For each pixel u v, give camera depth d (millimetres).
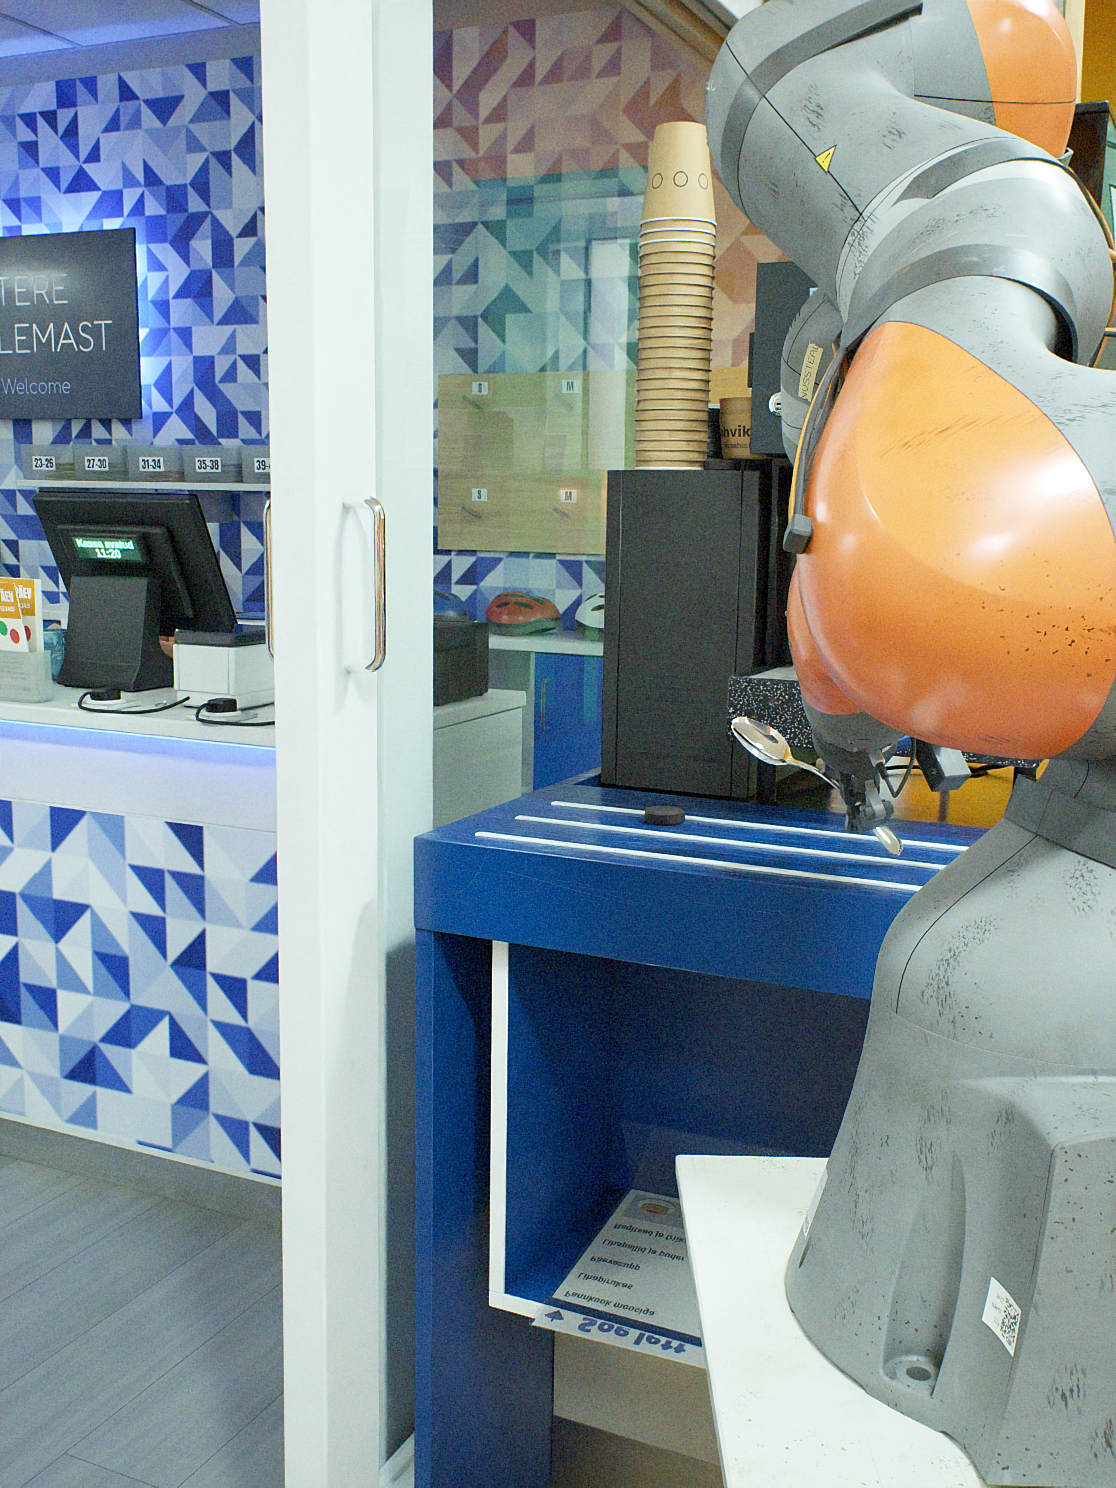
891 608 598
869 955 1316
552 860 1440
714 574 1757
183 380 4675
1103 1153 566
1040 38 868
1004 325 657
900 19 856
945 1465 606
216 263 4558
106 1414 2064
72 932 2641
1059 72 880
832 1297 681
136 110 4602
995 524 582
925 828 1585
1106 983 616
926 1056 654
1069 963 622
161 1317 2304
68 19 4382
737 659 1760
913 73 858
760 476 1718
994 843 698
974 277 685
